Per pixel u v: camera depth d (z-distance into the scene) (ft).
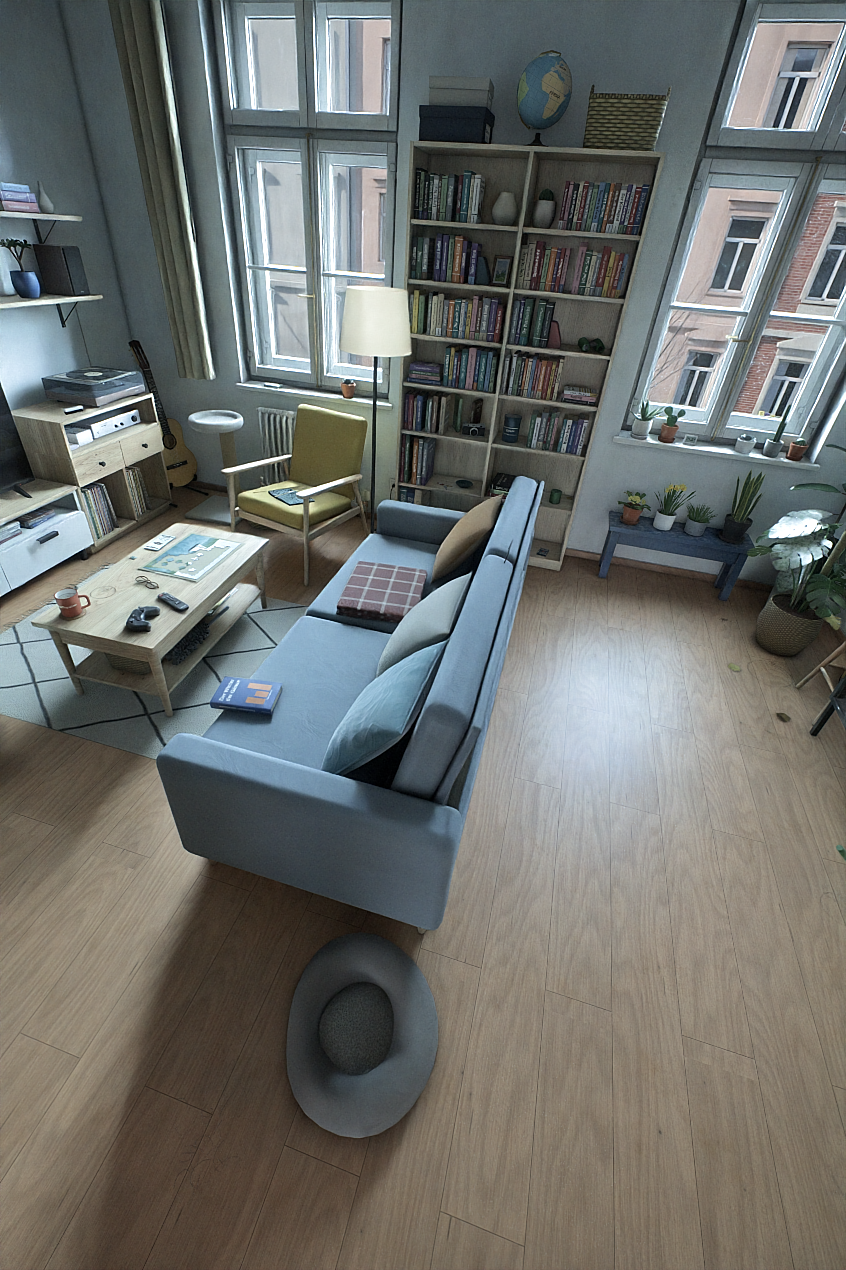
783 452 10.858
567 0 7.997
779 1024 5.151
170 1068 4.595
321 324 11.688
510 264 9.311
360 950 5.053
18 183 9.647
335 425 11.191
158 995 5.019
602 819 6.882
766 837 6.821
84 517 10.739
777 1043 5.025
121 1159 4.134
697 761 7.778
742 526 10.639
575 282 9.108
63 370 11.267
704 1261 3.903
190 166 10.505
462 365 10.300
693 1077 4.776
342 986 4.975
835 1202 4.193
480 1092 4.597
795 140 8.405
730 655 9.919
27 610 9.663
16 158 9.528
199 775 4.800
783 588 10.504
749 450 10.547
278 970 5.252
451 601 6.116
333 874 5.083
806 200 8.705
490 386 10.392
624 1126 4.478
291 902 5.788
